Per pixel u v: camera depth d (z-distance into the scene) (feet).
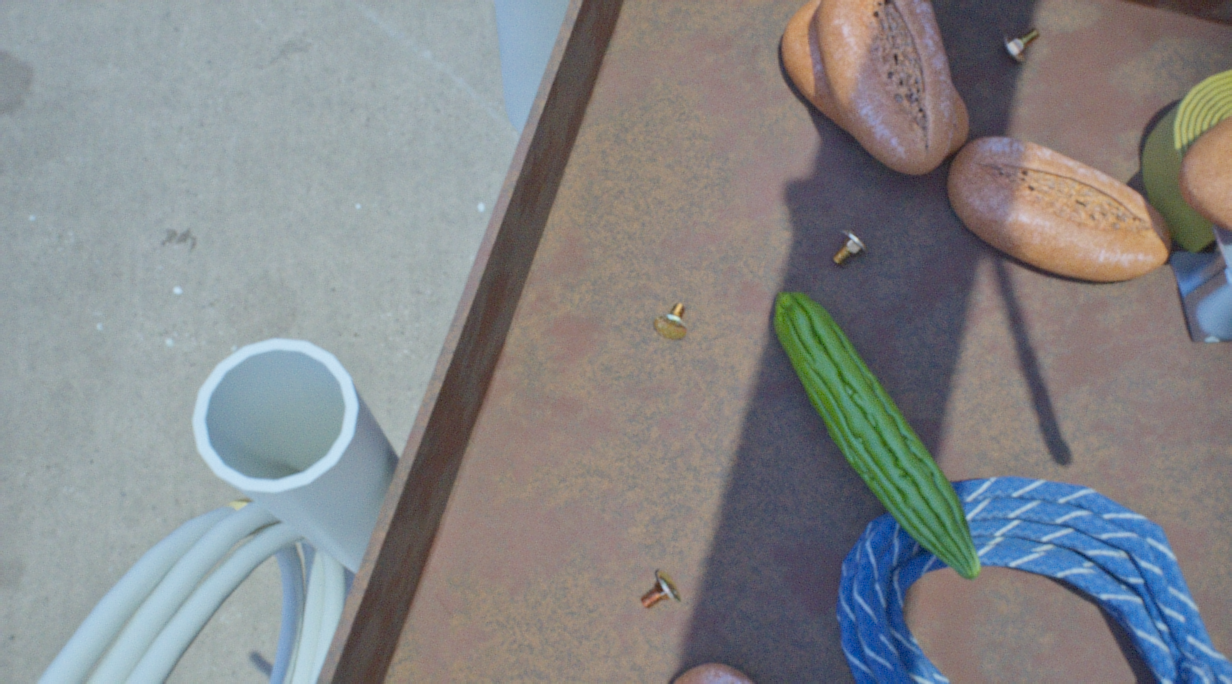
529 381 2.110
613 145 2.280
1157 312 2.206
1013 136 2.322
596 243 2.208
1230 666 1.860
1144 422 2.132
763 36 2.377
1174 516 2.076
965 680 1.967
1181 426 2.133
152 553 1.811
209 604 1.798
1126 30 2.414
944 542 1.785
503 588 1.985
